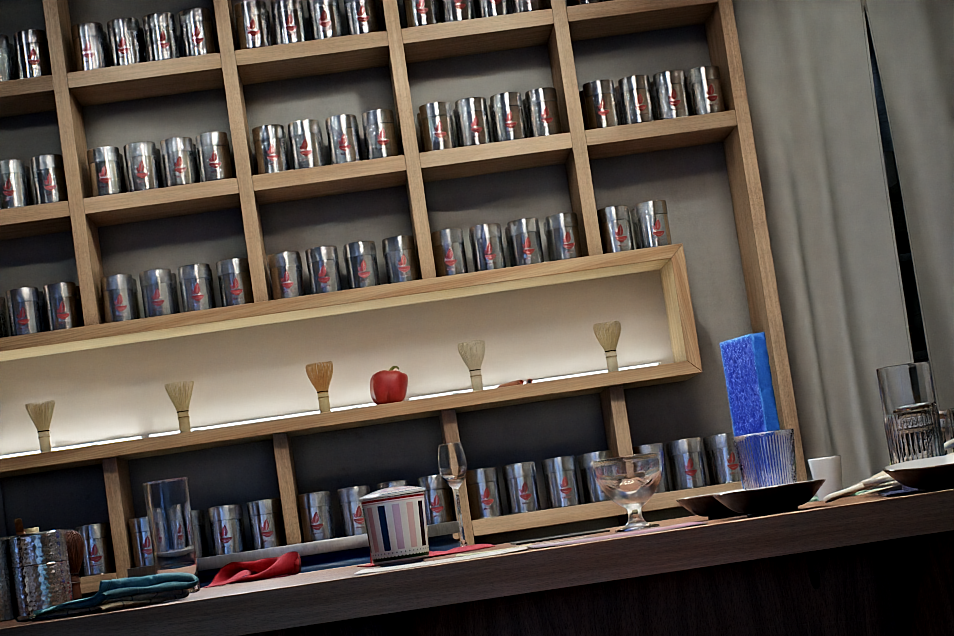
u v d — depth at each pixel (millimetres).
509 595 2561
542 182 4870
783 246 4780
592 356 4780
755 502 2682
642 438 4826
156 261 4817
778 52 4839
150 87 4746
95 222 4747
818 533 2582
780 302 4783
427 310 4774
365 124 4674
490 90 4885
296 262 4641
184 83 4756
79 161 4653
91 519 4759
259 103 4860
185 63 4651
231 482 4779
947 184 4807
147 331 4551
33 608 3022
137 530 4560
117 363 4735
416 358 4763
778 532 2580
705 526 2577
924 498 2591
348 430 4800
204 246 4825
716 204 4882
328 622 2791
